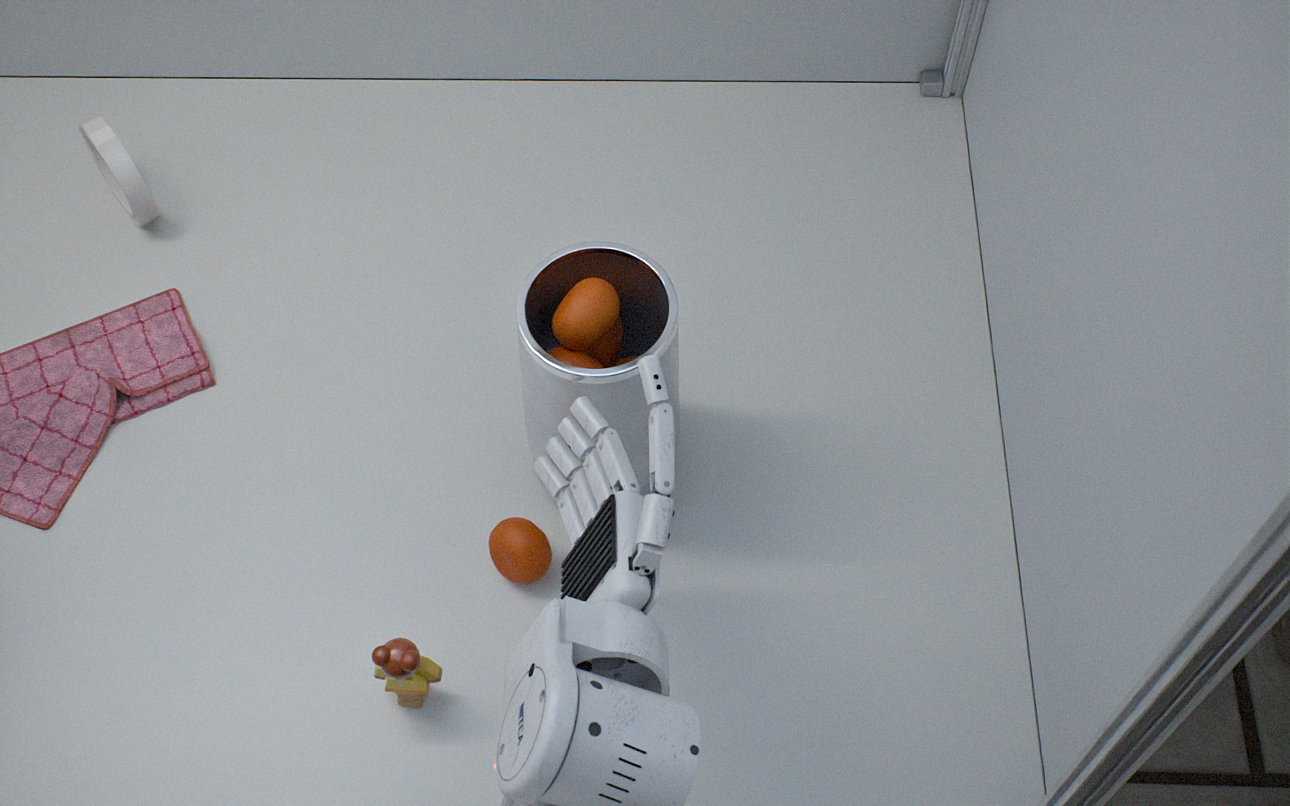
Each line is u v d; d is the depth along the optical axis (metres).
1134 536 0.896
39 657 1.155
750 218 1.355
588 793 0.822
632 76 1.435
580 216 1.359
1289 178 0.681
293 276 1.330
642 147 1.398
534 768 0.806
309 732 1.122
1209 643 0.727
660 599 1.171
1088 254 0.999
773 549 1.191
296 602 1.174
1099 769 0.903
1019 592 1.170
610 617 0.885
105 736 1.123
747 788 1.096
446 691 1.136
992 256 1.287
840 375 1.271
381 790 1.099
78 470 1.231
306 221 1.361
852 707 1.125
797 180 1.376
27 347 1.292
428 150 1.400
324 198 1.374
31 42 1.413
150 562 1.193
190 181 1.386
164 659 1.152
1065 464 1.050
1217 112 0.771
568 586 0.970
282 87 1.442
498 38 1.395
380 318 1.307
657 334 1.118
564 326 1.043
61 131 1.418
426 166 1.391
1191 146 0.808
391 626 1.163
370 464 1.235
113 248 1.349
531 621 1.164
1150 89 0.877
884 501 1.211
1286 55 0.686
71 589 1.183
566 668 0.831
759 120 1.412
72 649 1.158
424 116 1.421
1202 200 0.790
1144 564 0.878
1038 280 1.130
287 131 1.414
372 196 1.374
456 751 1.113
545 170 1.386
